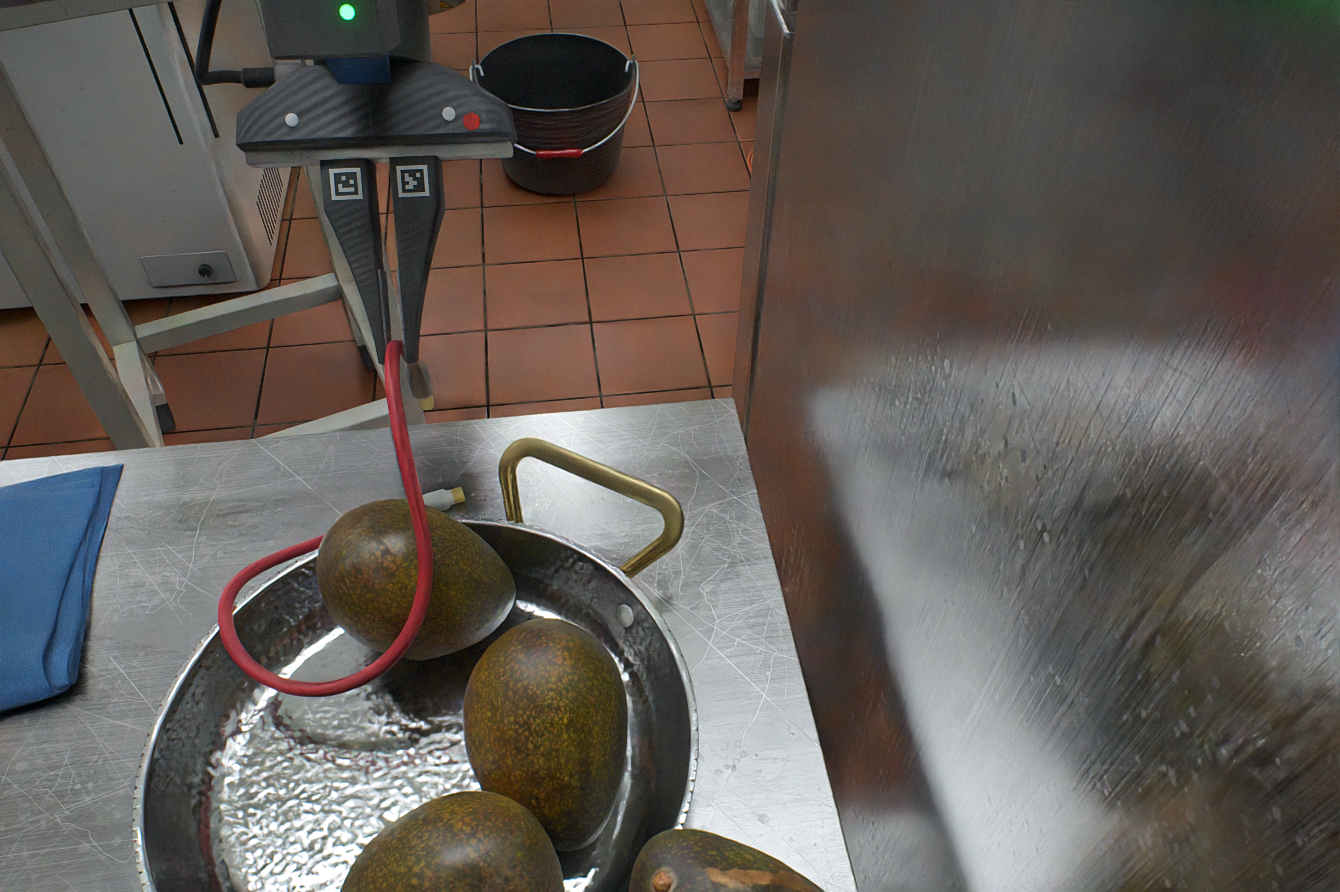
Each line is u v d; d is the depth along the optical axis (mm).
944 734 388
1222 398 208
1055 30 260
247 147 448
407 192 458
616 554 552
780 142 579
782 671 507
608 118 2105
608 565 506
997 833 346
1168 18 214
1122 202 238
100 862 438
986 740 348
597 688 421
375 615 447
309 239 2103
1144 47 224
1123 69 232
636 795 461
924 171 356
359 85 445
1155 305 228
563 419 618
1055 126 265
